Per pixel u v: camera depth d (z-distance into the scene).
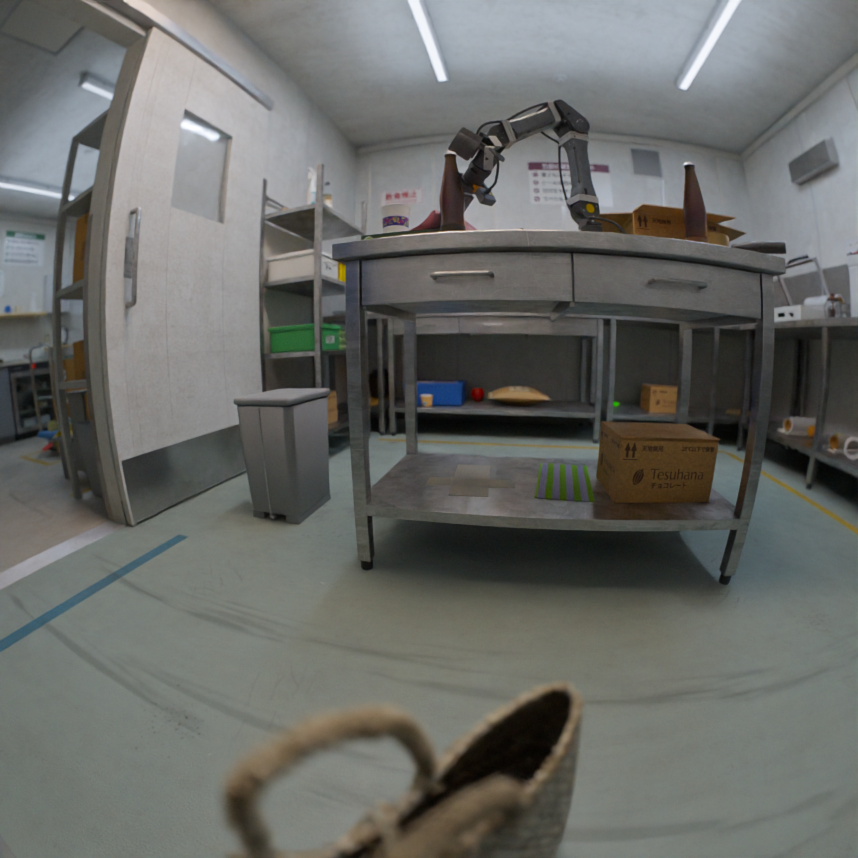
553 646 0.706
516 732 0.267
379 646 0.733
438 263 0.833
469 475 1.217
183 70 1.032
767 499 1.292
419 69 1.889
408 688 0.616
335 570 1.031
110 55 1.089
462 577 0.997
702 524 0.794
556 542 1.162
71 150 1.048
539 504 0.971
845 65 0.626
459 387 2.688
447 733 0.512
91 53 0.995
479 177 0.862
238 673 0.616
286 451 1.257
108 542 1.053
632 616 0.763
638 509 0.895
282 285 1.975
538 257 0.779
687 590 0.818
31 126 1.305
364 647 0.728
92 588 0.788
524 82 1.971
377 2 1.243
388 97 2.222
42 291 2.969
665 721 0.460
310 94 2.087
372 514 0.993
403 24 1.438
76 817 0.217
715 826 0.241
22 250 2.570
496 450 2.308
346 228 2.211
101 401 1.105
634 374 2.867
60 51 0.842
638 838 0.270
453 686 0.619
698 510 0.848
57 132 1.533
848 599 0.568
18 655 0.466
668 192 2.470
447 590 0.939
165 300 1.301
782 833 0.173
